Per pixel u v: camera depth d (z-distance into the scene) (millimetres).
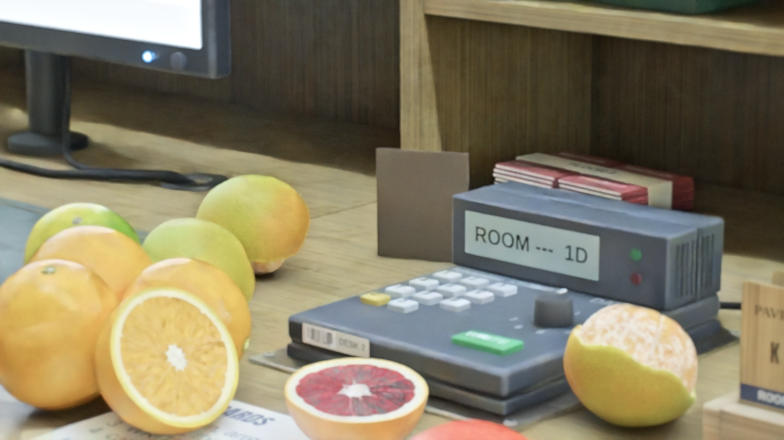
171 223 1246
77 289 1075
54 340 1064
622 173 1479
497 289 1213
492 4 1471
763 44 1326
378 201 1401
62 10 1638
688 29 1363
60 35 1647
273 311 1284
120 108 1947
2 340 1071
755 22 1361
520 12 1455
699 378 1149
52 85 1751
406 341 1126
